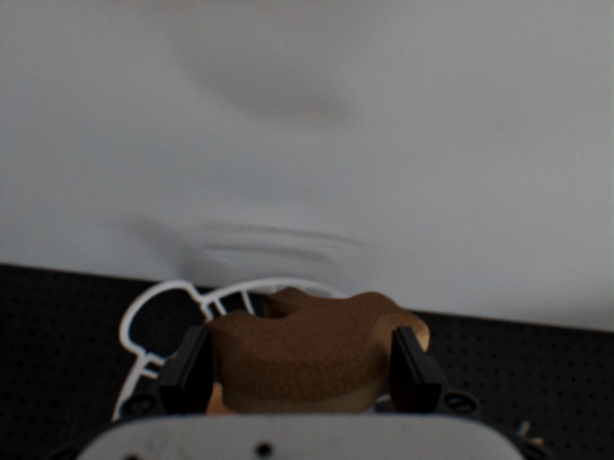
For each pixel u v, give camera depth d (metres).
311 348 0.156
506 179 0.339
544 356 0.661
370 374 0.149
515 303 0.608
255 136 0.324
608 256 0.442
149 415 0.115
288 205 0.417
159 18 0.236
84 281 0.695
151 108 0.307
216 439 0.087
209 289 0.696
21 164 0.400
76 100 0.308
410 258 0.502
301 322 0.179
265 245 0.514
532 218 0.389
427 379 0.128
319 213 0.425
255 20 0.231
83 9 0.236
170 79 0.279
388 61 0.247
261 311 0.681
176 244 0.542
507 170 0.328
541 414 0.622
